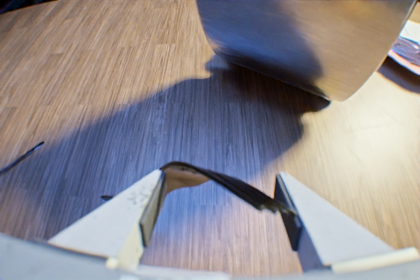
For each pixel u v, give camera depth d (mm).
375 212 250
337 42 203
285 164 302
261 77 403
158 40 486
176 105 374
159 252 244
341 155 303
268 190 283
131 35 506
